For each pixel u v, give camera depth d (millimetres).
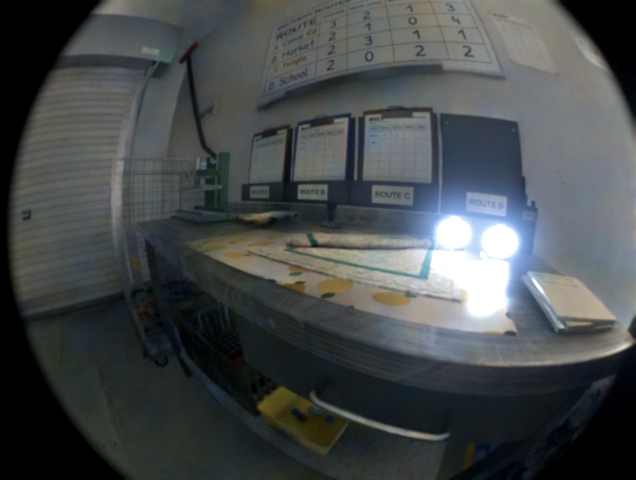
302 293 195
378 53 533
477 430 101
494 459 79
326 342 143
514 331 104
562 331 75
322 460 348
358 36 551
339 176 668
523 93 327
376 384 159
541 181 360
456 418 116
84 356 391
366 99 605
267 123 837
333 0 551
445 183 522
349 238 360
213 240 387
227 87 994
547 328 90
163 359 745
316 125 700
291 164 790
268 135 823
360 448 397
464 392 91
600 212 215
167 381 651
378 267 266
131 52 645
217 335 918
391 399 152
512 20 217
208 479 210
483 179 461
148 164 1469
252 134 893
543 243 375
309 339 152
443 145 507
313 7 607
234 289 196
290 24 691
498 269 252
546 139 321
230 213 1001
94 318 771
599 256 222
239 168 962
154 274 656
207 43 1205
